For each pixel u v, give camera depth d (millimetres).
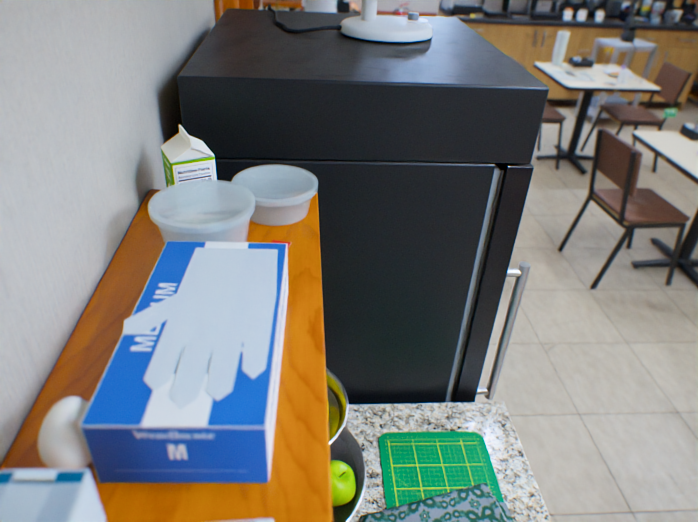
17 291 434
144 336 440
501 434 1134
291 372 500
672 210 3077
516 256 3447
